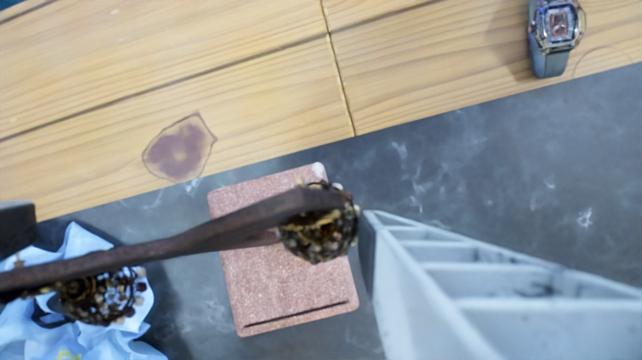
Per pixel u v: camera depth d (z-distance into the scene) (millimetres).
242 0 448
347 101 452
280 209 72
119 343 518
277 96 459
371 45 437
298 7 441
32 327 474
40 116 501
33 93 498
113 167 498
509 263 63
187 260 503
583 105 417
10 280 83
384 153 452
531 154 432
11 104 504
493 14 417
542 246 445
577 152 425
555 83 418
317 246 102
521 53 419
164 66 471
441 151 443
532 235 444
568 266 444
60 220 518
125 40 472
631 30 401
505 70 424
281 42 449
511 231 447
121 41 473
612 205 428
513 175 437
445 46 428
